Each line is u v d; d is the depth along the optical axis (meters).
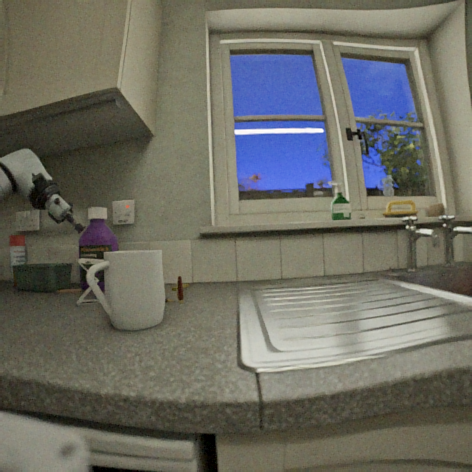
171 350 0.266
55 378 0.182
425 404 0.157
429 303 0.346
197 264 0.769
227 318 0.387
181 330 0.336
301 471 0.187
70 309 0.436
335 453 0.178
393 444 0.176
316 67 0.946
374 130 8.745
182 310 0.445
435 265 0.717
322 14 0.820
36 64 0.518
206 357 0.247
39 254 0.798
